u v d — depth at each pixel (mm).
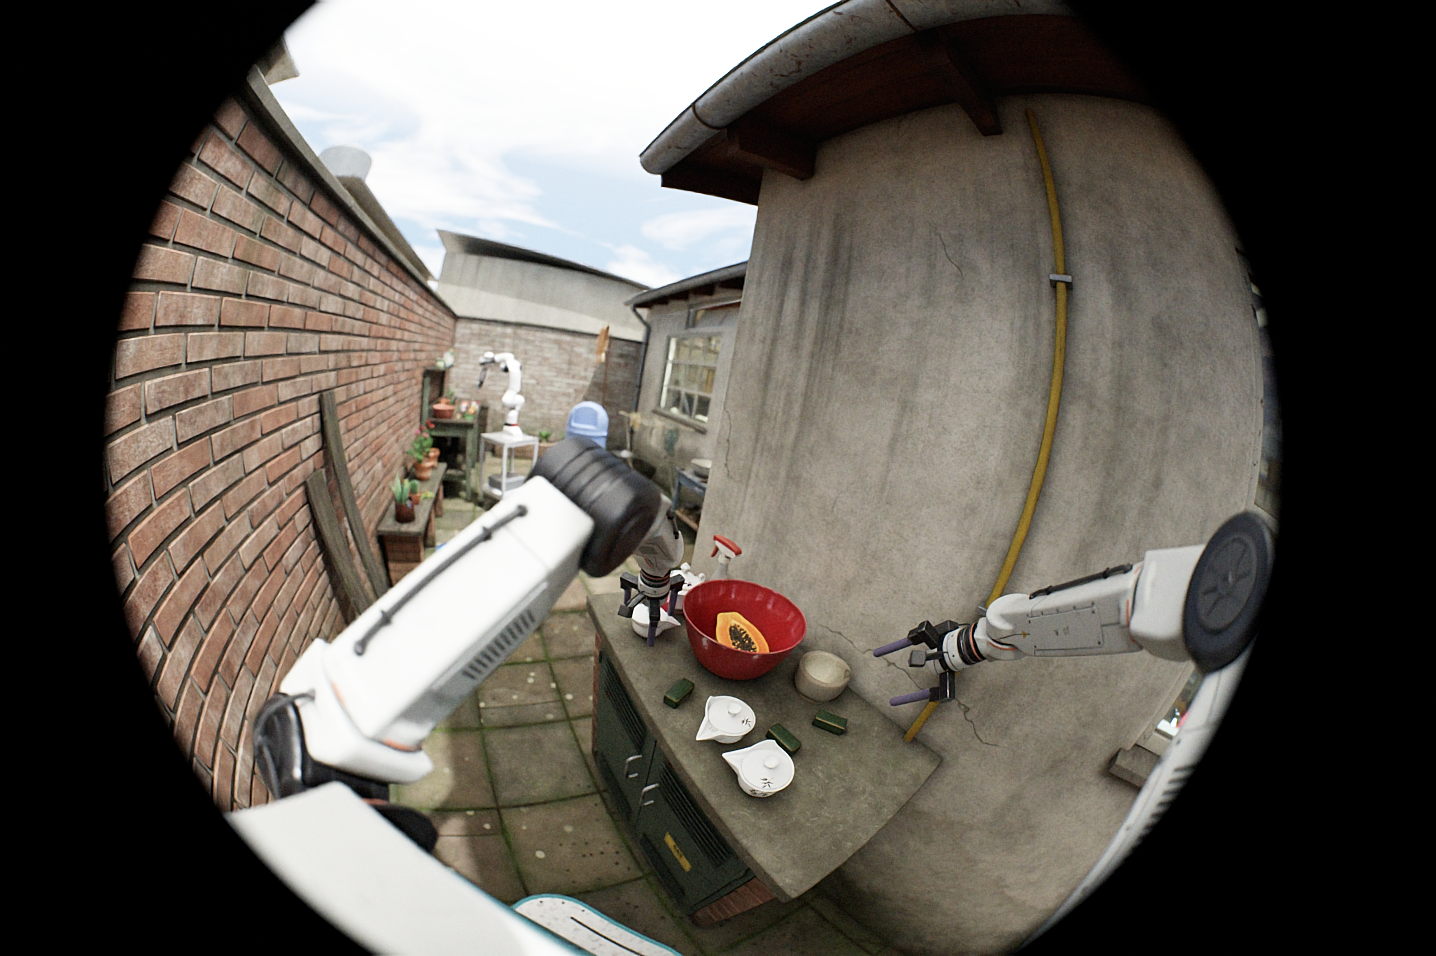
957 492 572
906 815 475
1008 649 318
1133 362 258
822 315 873
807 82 521
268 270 362
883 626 679
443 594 201
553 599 275
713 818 398
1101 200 224
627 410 5999
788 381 979
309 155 288
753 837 344
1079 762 202
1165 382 201
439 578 207
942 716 506
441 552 220
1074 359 364
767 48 406
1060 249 329
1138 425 260
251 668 269
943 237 562
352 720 118
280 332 506
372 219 2416
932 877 311
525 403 5123
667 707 619
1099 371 322
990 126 353
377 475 1618
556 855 634
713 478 1268
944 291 582
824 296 865
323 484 856
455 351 4375
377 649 156
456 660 180
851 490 792
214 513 263
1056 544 391
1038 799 233
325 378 859
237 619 278
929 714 512
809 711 640
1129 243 204
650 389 5479
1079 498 361
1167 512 199
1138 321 234
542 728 1194
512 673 1453
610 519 276
